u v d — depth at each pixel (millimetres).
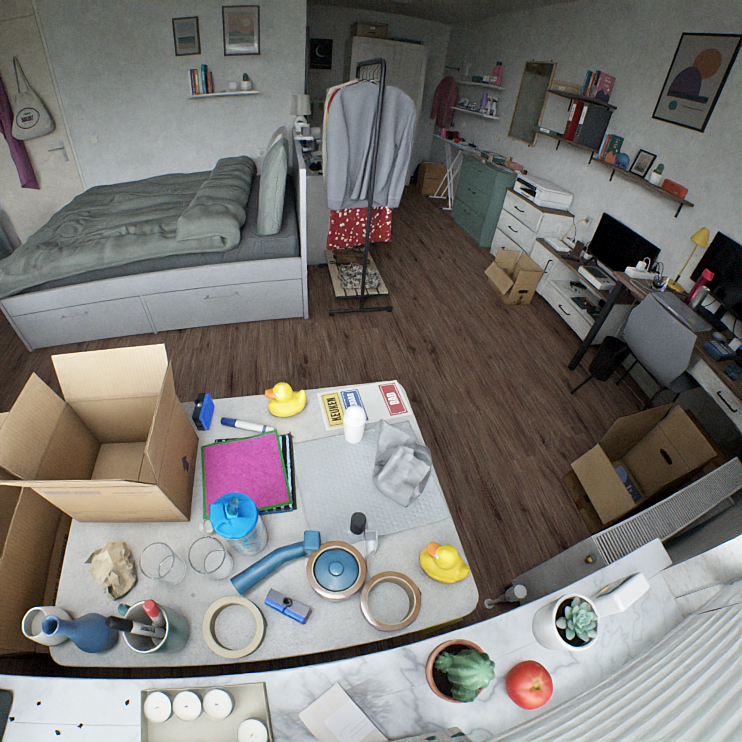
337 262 2400
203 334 2019
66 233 1642
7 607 355
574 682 347
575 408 1874
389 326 2230
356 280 2189
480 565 1226
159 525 567
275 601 469
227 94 2156
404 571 570
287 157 1585
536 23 2191
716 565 358
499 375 2008
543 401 1890
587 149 2016
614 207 2065
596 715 197
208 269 1784
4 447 386
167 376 519
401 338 2156
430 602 531
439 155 4632
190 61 1989
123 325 1865
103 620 391
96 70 1783
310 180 2210
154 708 278
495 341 2236
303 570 554
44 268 1400
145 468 641
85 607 430
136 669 807
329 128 1458
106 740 245
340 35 3401
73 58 1654
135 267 1667
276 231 1829
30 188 2117
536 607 429
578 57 1933
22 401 440
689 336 1175
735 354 1142
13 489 691
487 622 414
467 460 1576
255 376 1820
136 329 1915
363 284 2133
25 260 1379
